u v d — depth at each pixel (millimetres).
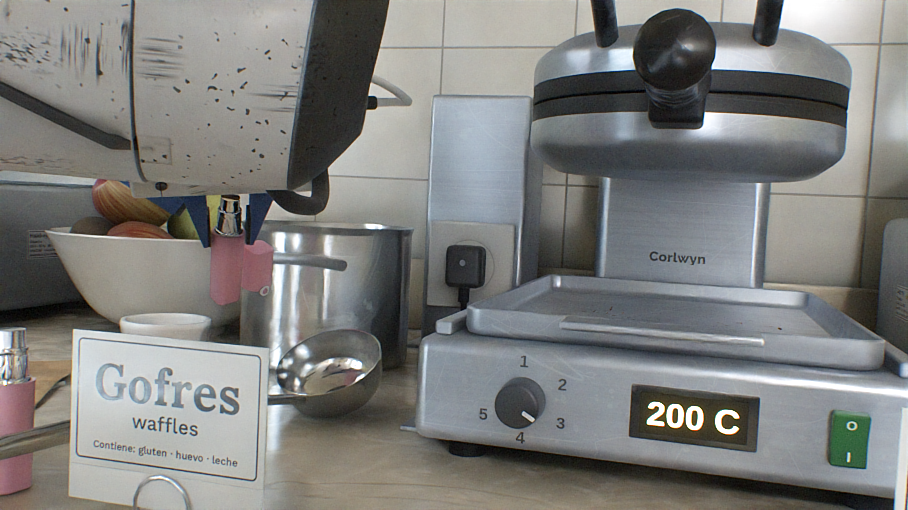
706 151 495
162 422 305
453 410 459
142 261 754
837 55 517
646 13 894
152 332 645
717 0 874
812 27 851
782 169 515
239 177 264
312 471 441
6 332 387
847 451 401
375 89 981
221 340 821
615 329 426
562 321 434
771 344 427
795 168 519
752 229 743
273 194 289
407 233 718
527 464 471
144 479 308
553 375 443
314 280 670
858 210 848
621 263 776
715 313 631
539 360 445
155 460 306
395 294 707
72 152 247
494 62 941
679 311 632
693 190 755
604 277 734
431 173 827
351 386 531
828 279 858
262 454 294
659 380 428
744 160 501
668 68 365
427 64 963
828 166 545
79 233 826
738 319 600
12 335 388
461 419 458
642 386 429
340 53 246
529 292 647
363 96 265
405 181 977
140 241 744
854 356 417
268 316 681
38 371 634
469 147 815
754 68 487
